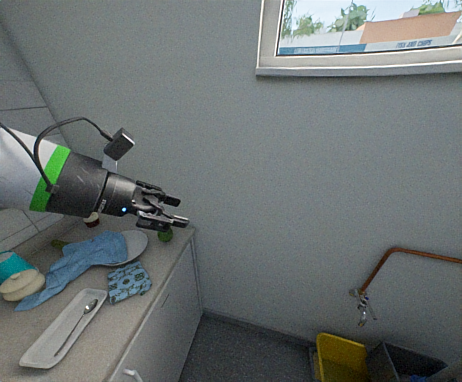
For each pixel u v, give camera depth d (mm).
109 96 709
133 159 838
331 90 534
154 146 775
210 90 611
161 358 846
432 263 743
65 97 759
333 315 1067
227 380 1160
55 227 877
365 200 675
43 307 637
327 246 825
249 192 779
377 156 593
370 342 1106
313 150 630
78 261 746
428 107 507
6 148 239
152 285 695
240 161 716
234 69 564
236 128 655
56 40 655
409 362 934
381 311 952
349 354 1092
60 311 625
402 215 672
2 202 252
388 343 906
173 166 804
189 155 757
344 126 572
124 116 737
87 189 284
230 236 940
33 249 814
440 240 688
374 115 540
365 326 1044
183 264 926
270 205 787
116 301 636
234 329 1376
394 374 826
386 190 640
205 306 1389
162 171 833
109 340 558
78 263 741
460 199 604
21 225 781
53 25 633
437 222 657
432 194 614
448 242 685
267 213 812
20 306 638
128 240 868
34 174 250
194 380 1159
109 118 759
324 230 785
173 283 846
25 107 743
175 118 690
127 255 798
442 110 505
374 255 789
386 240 739
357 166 622
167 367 929
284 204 767
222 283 1176
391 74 474
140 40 588
